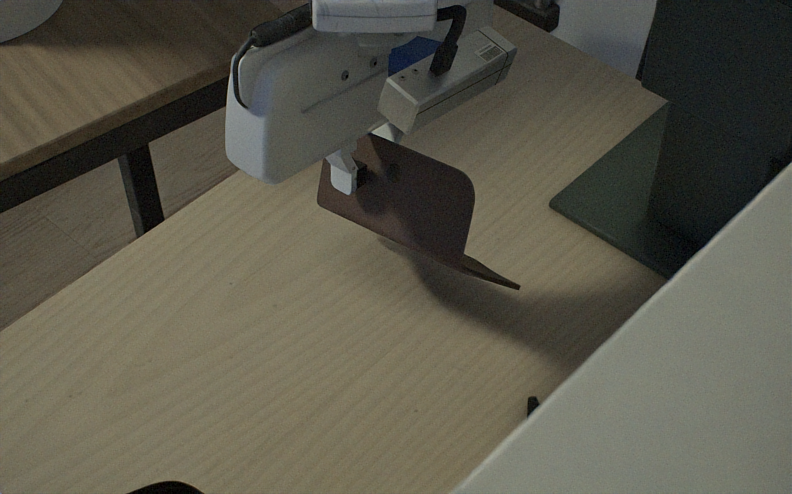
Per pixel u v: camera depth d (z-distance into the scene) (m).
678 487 0.202
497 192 0.902
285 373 0.788
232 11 1.004
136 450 0.747
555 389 0.780
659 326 0.225
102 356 0.796
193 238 0.869
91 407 0.768
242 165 0.673
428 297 0.832
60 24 0.991
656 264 0.844
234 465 0.740
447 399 0.774
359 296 0.833
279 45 0.645
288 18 0.643
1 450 0.746
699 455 0.206
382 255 0.859
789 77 0.709
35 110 0.918
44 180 0.915
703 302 0.229
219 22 0.994
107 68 0.953
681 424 0.211
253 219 0.882
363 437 0.754
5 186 0.895
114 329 0.811
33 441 0.751
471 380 0.785
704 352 0.221
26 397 0.773
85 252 2.075
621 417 0.212
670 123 0.805
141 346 0.802
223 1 1.013
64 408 0.768
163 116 0.954
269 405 0.770
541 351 0.801
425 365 0.793
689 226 0.849
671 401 0.214
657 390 0.216
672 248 0.854
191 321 0.817
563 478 0.203
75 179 2.196
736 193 0.799
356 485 0.731
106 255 2.070
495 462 0.205
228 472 0.737
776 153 0.749
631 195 0.890
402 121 0.651
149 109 0.938
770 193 0.250
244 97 0.641
